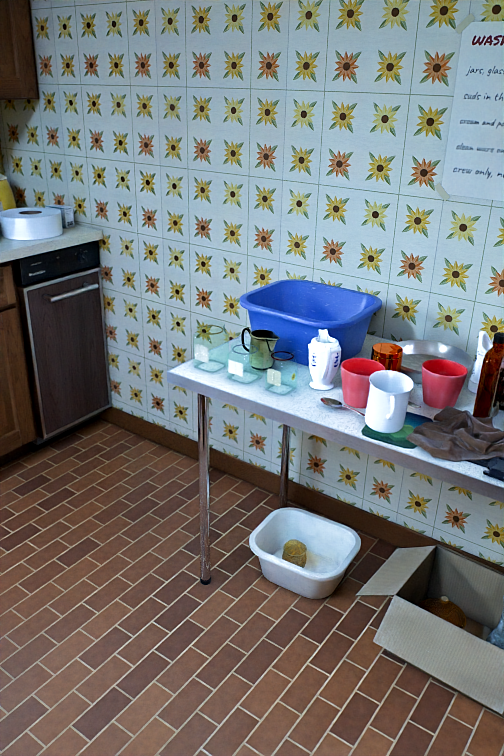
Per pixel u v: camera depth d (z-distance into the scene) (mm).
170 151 2246
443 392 1522
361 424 1478
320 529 2164
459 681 1570
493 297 1754
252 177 2083
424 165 1741
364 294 1883
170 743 1554
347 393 1542
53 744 1543
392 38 1674
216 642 1843
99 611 1941
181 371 1724
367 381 1499
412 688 1711
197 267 2359
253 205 2118
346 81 1788
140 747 1543
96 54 2293
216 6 1944
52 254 2449
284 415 1530
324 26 1769
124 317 2697
